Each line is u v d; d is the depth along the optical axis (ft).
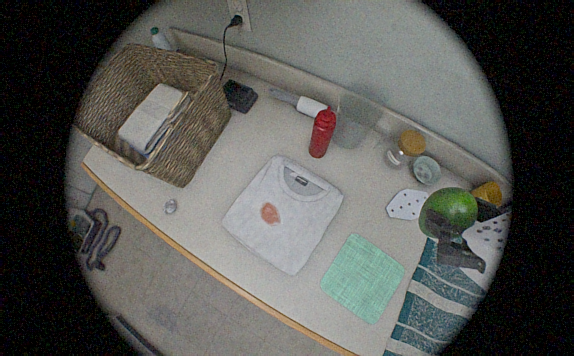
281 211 1.748
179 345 3.925
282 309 1.598
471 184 1.908
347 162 1.993
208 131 1.862
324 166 1.983
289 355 3.892
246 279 1.673
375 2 1.099
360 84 1.759
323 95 2.042
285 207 1.759
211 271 1.690
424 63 1.278
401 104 1.700
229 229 1.708
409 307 1.559
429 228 0.776
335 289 1.634
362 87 1.776
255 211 1.753
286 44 1.777
